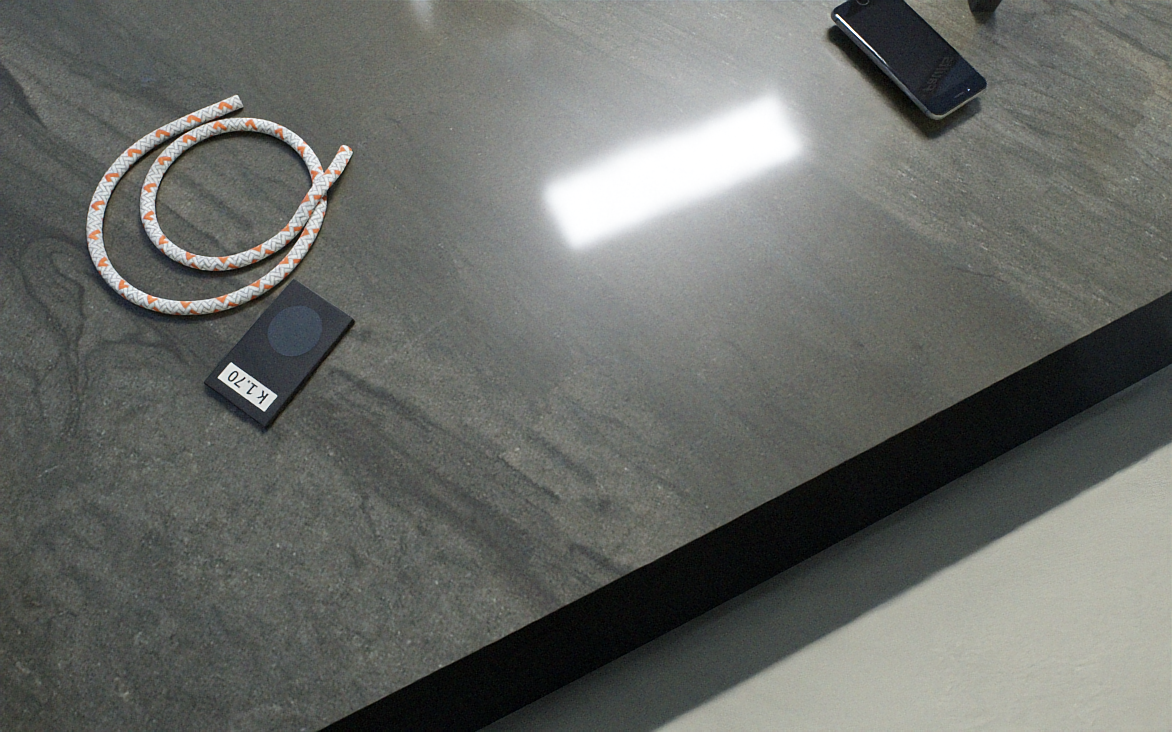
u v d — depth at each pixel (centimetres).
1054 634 36.7
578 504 48.6
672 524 48.3
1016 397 141.0
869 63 61.3
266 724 43.8
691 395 51.2
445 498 48.5
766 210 56.3
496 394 51.0
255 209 55.4
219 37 60.9
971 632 43.6
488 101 59.1
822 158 58.0
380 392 50.8
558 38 61.4
